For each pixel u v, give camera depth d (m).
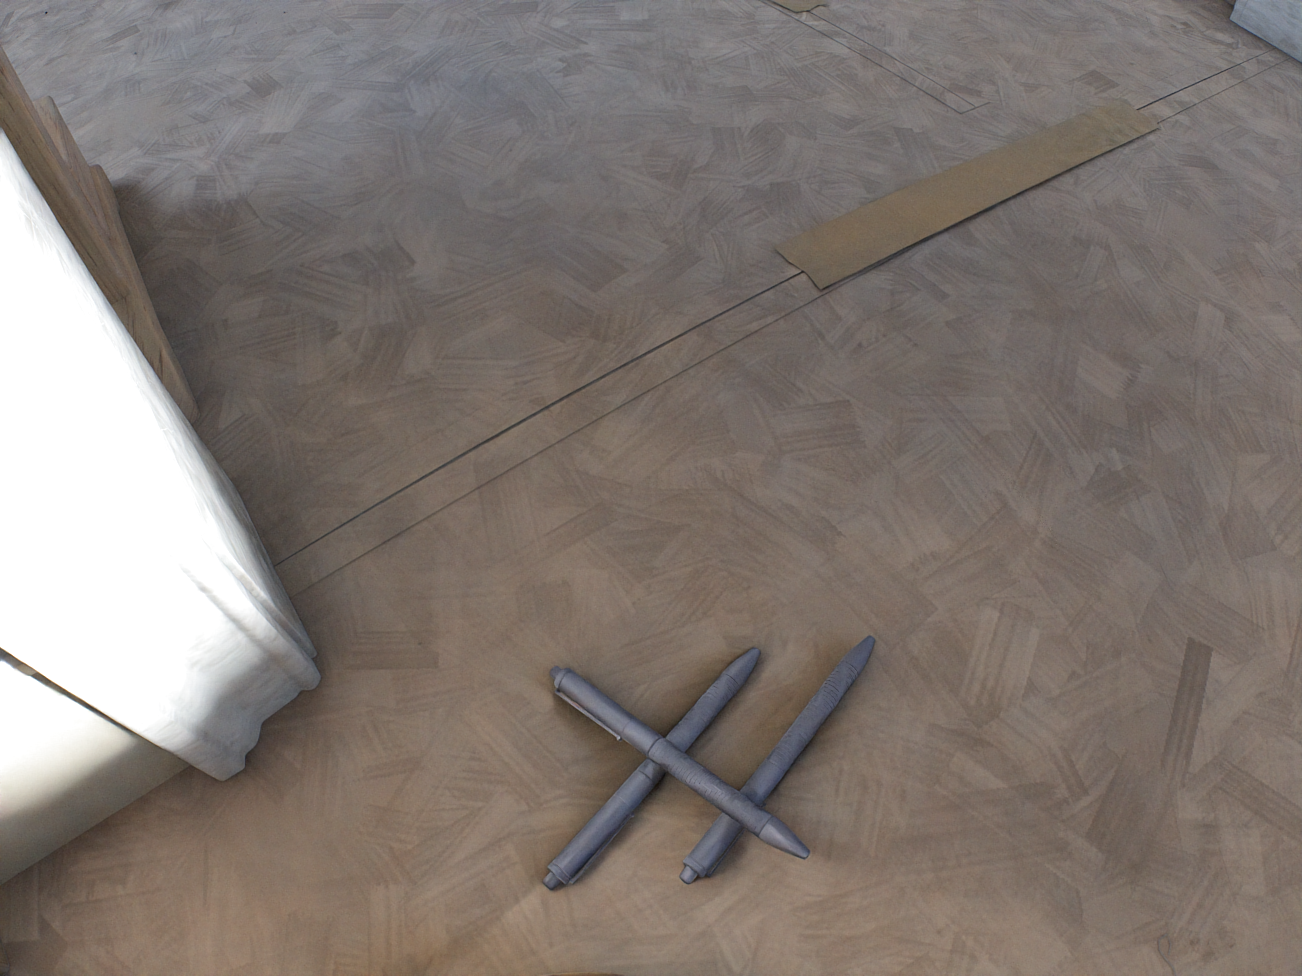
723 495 0.436
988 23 0.758
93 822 0.331
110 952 0.302
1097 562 0.415
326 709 0.370
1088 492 0.439
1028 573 0.411
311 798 0.347
